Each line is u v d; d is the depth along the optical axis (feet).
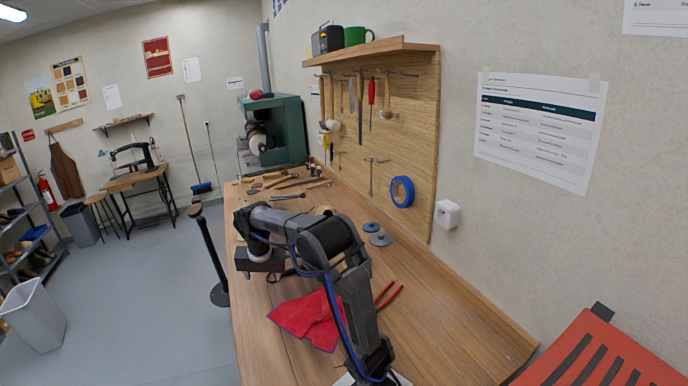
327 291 1.212
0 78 5.567
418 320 2.336
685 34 0.577
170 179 10.453
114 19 7.055
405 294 2.659
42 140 7.252
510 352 1.856
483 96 1.826
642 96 0.838
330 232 1.302
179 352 4.880
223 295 6.437
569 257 1.424
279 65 8.197
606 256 1.175
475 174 2.119
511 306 1.970
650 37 0.714
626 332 1.047
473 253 2.332
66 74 6.882
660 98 0.760
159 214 10.730
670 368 0.648
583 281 1.335
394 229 3.532
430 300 2.544
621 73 0.902
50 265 6.879
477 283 2.343
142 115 8.728
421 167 2.716
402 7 2.328
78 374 3.873
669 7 0.593
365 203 4.223
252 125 8.977
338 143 4.749
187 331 5.438
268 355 2.078
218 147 10.884
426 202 2.775
